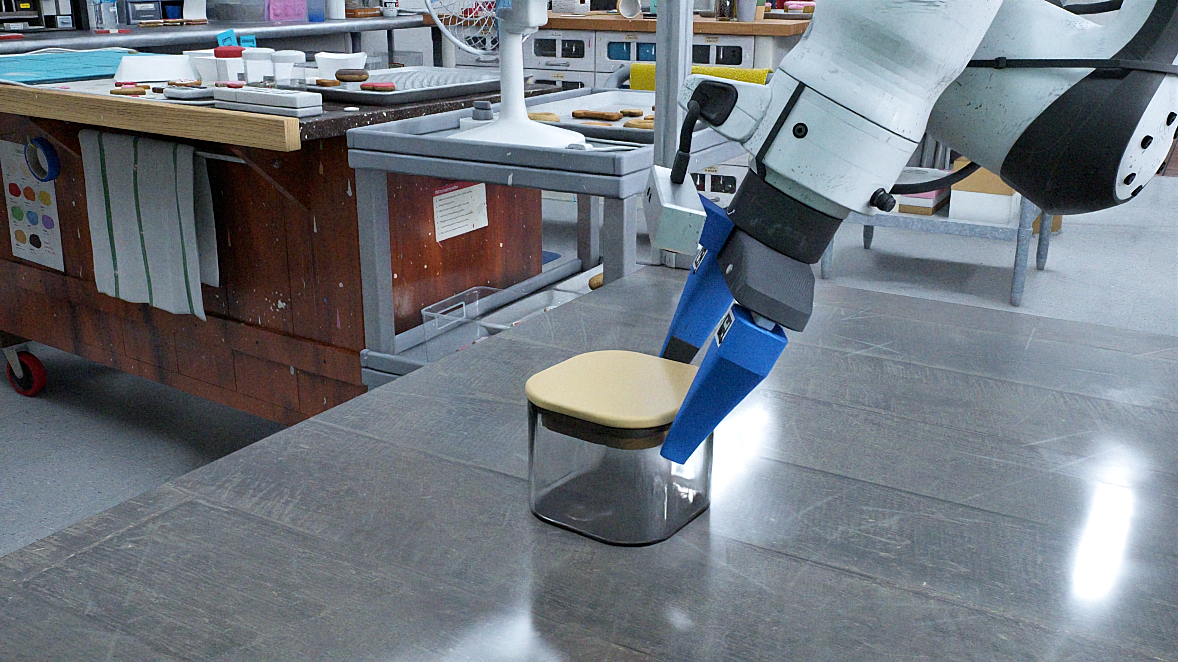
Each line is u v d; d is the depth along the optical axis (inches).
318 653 21.79
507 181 59.91
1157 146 23.21
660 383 26.66
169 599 23.61
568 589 24.08
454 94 83.42
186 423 111.46
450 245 85.37
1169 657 21.83
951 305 44.54
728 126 24.60
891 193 27.31
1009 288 160.32
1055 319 42.84
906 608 23.44
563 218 203.03
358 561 25.16
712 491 28.62
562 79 170.61
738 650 21.97
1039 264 169.83
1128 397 35.08
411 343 72.30
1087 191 23.48
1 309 109.93
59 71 97.46
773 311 22.96
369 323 68.20
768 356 23.15
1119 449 31.27
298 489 28.59
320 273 81.49
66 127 90.45
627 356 28.49
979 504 28.01
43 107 83.48
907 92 22.77
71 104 81.29
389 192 78.96
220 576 24.51
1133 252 181.16
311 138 70.74
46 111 83.38
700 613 23.22
